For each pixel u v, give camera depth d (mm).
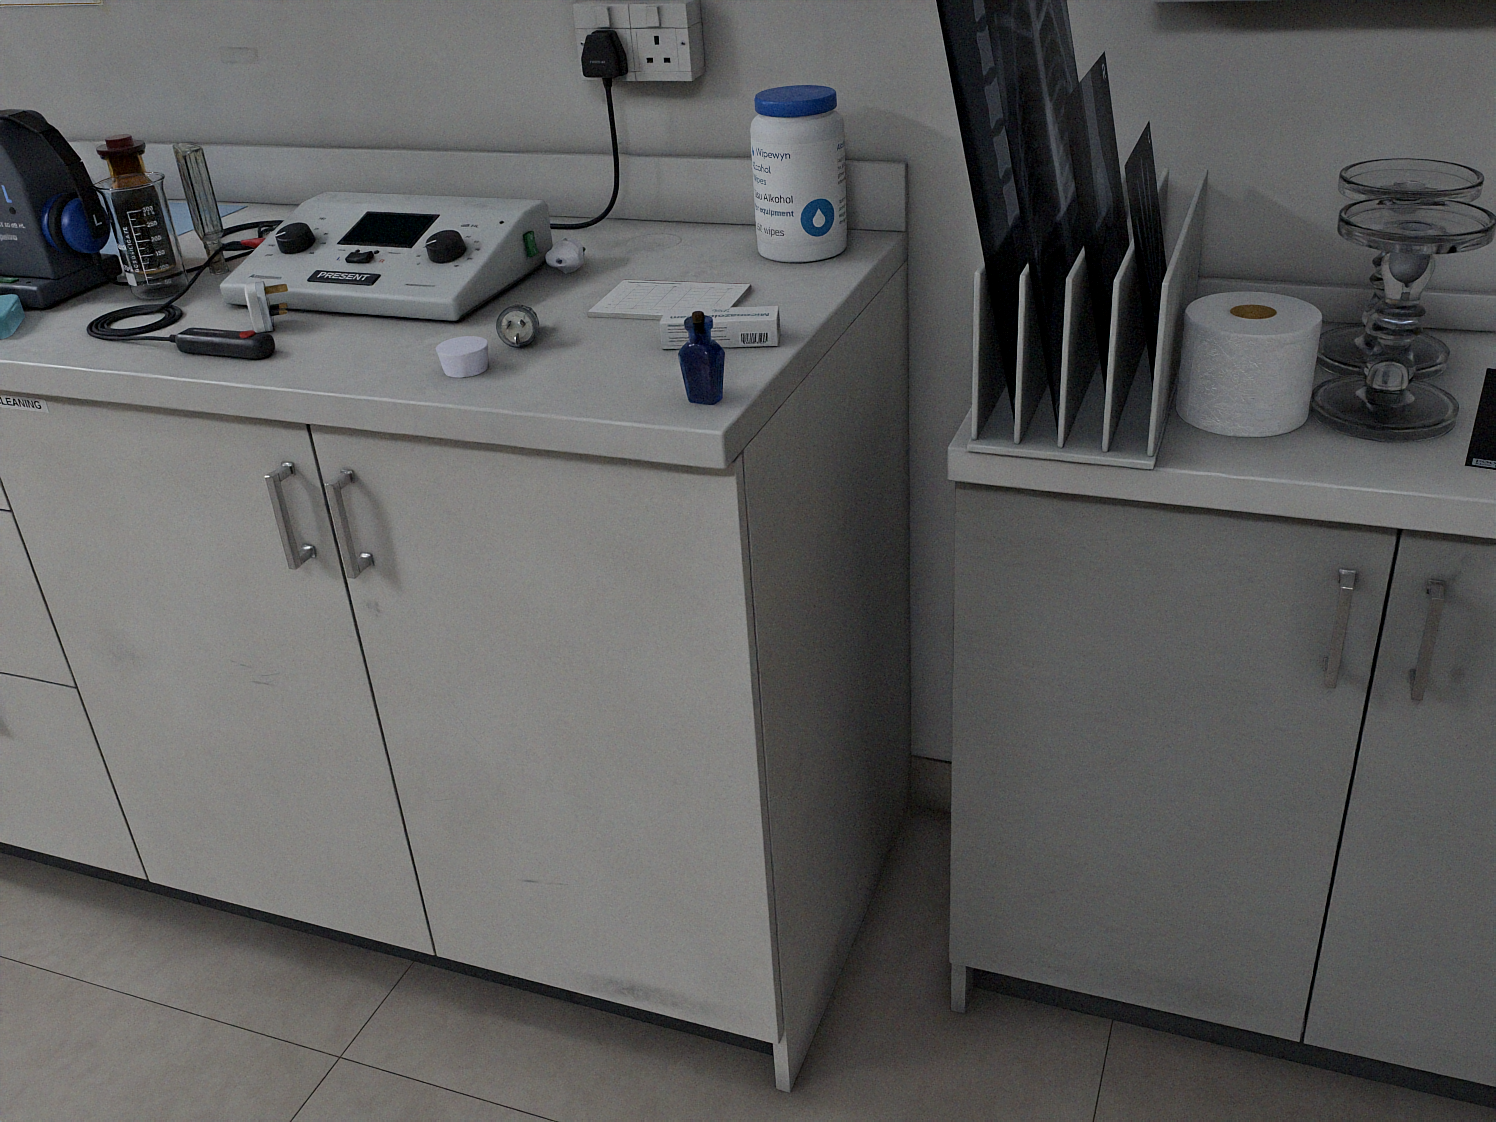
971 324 1680
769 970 1515
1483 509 1149
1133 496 1256
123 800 1810
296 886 1763
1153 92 1479
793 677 1443
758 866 1442
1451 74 1372
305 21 1808
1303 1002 1499
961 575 1392
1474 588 1210
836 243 1563
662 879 1506
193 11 1863
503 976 1807
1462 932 1384
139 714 1705
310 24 1808
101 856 1896
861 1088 1637
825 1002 1742
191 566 1535
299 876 1750
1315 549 1245
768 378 1267
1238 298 1312
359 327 1465
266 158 1917
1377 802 1347
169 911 1980
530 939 1642
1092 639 1374
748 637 1300
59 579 1632
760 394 1242
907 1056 1674
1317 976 1475
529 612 1384
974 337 1242
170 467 1470
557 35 1692
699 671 1341
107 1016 1813
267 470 1420
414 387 1304
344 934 1891
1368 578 1240
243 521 1470
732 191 1691
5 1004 1844
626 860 1512
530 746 1479
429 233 1545
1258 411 1262
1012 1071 1644
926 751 2027
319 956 1883
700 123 1680
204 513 1485
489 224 1538
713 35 1621
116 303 1594
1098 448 1259
